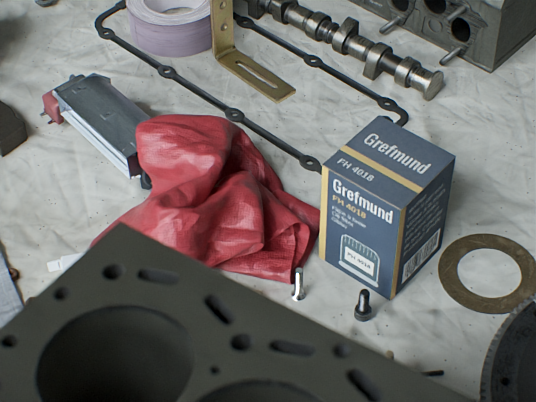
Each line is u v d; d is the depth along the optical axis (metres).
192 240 0.921
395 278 0.955
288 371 0.500
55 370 0.540
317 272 0.999
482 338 0.944
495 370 0.895
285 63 1.213
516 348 0.911
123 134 1.041
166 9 1.282
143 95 1.176
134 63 1.216
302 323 0.521
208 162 0.977
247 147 1.064
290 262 0.982
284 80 1.192
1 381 0.510
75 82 1.126
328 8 1.287
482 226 1.038
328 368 0.499
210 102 1.162
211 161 0.976
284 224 0.983
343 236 0.964
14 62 1.222
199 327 0.525
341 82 1.189
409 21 1.247
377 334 0.949
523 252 1.011
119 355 0.569
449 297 0.977
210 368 0.507
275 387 0.501
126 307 0.543
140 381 0.586
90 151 1.115
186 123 1.011
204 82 1.190
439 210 0.962
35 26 1.270
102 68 1.210
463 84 1.187
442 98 1.170
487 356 0.915
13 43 1.247
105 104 1.072
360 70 1.203
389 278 0.953
